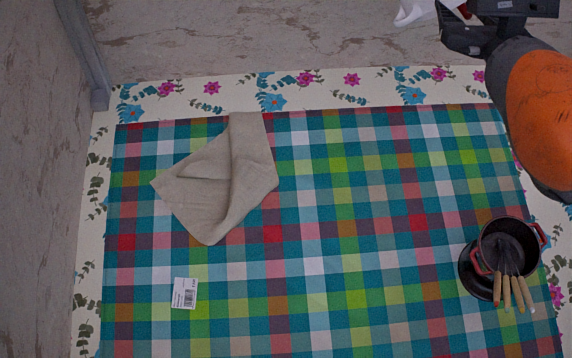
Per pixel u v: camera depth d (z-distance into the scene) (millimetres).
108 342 935
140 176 1112
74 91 1067
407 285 993
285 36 1151
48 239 886
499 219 934
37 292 813
